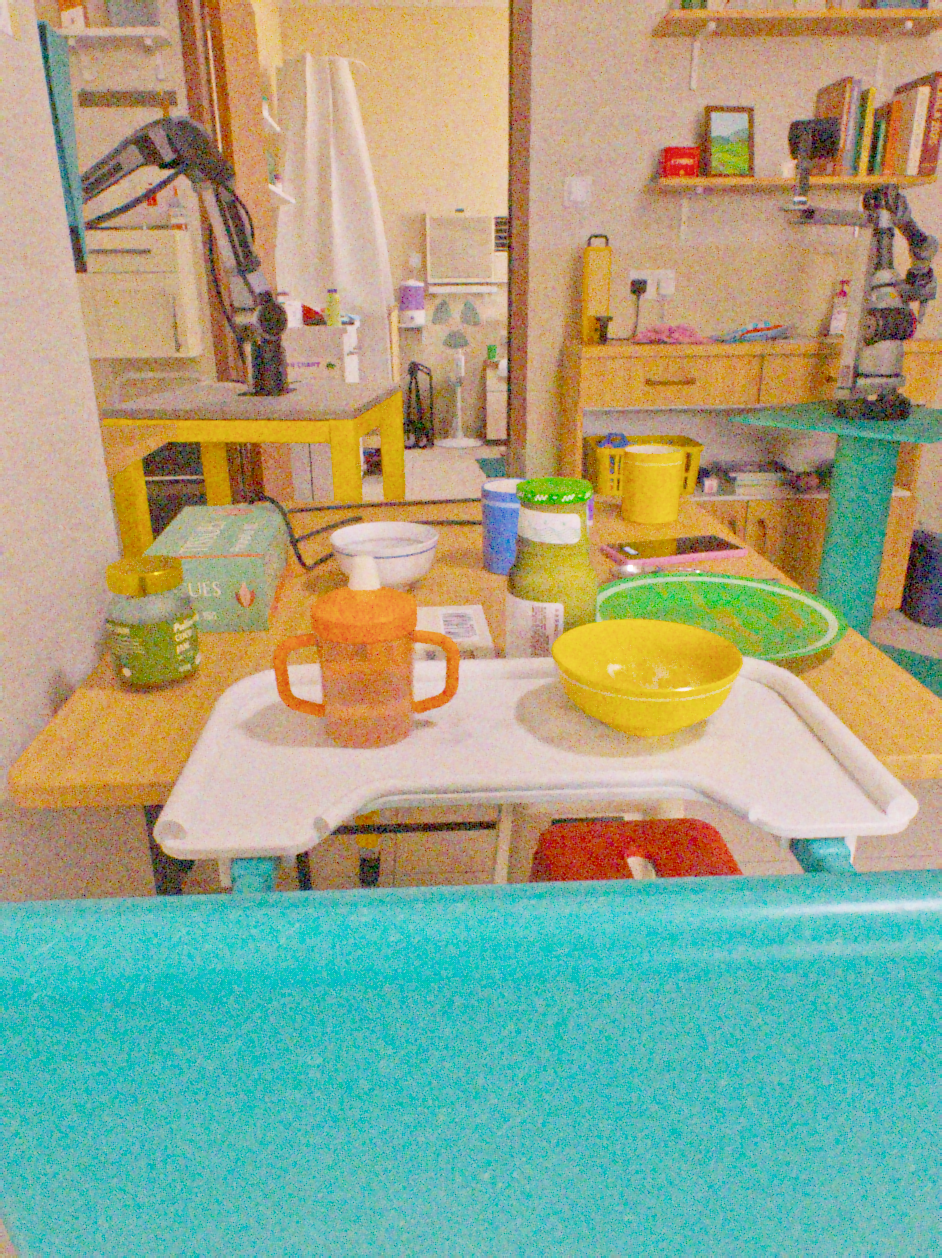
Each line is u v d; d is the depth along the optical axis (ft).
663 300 9.383
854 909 0.543
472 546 3.774
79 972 0.518
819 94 8.677
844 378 6.915
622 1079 0.569
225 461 6.019
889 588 9.475
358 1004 0.527
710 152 8.533
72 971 0.518
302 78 15.620
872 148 8.700
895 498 9.125
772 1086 0.579
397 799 1.738
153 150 4.333
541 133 8.781
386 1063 0.553
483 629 2.856
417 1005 0.530
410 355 20.877
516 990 0.529
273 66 17.462
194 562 2.782
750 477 9.229
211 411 4.601
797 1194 0.636
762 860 5.778
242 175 9.697
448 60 18.792
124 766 2.076
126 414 4.662
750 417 7.610
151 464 9.613
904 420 7.343
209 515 3.295
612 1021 0.544
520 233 9.071
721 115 8.528
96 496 2.995
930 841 5.950
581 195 8.944
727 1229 0.653
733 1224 0.650
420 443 20.284
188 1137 0.578
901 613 9.995
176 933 0.529
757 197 9.067
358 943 0.527
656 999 0.536
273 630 2.883
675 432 9.816
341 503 4.546
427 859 5.833
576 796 1.752
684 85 8.685
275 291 12.134
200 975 0.520
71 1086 0.550
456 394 21.237
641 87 8.676
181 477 9.629
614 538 3.864
